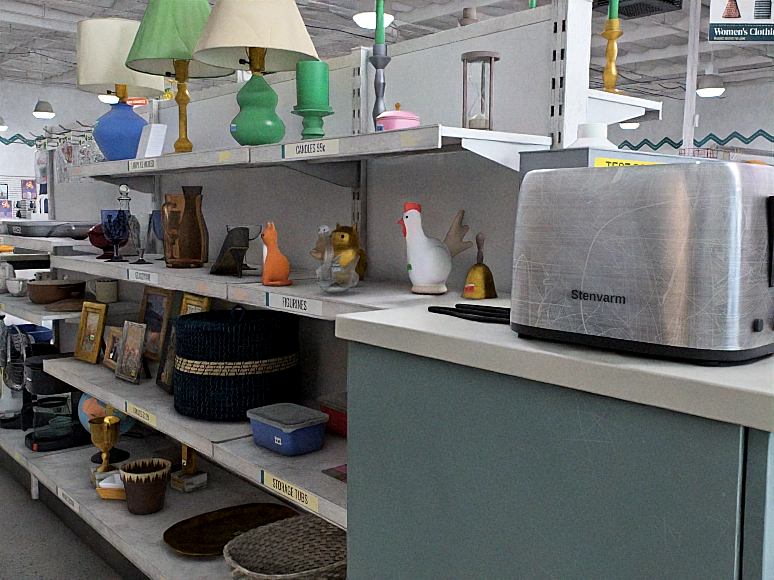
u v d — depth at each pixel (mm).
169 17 2091
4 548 2270
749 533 650
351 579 1078
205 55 1942
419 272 1491
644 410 711
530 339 855
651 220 732
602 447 748
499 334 888
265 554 1738
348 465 1069
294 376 1947
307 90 1654
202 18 2131
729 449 652
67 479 2416
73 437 2740
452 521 915
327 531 1824
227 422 1857
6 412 3002
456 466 905
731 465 652
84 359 2582
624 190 752
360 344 1033
